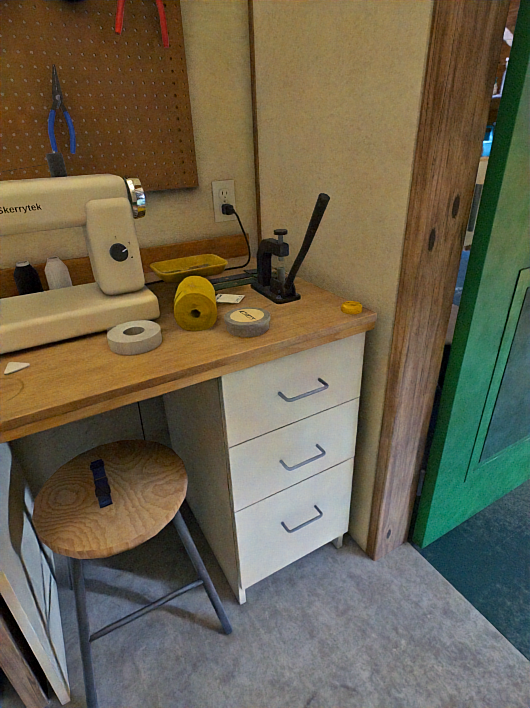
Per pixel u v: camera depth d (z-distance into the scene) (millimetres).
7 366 708
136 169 1060
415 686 959
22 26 850
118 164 1035
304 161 1029
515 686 953
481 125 749
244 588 1078
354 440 1062
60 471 968
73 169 992
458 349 949
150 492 902
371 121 813
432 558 1242
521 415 1228
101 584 1202
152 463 982
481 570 1204
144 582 1204
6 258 1018
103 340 801
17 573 821
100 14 904
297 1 905
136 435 1407
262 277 1012
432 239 804
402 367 920
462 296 904
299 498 1043
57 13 868
